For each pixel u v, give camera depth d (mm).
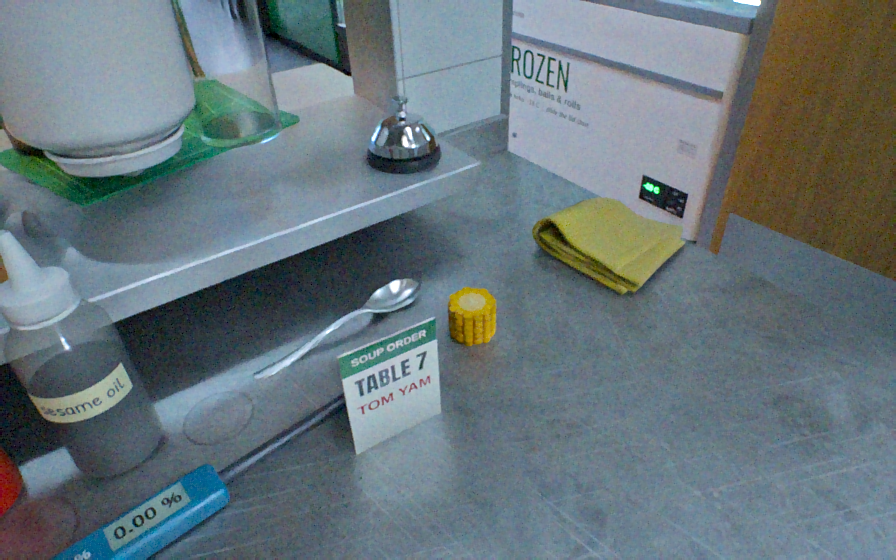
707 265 636
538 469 427
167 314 580
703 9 1747
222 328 561
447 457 437
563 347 533
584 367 512
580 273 627
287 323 566
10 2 455
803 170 1481
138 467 433
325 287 613
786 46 1403
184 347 540
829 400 477
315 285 616
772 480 417
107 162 559
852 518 392
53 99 499
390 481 421
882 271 1423
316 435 455
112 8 490
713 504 402
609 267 599
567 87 2309
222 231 541
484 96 853
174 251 514
